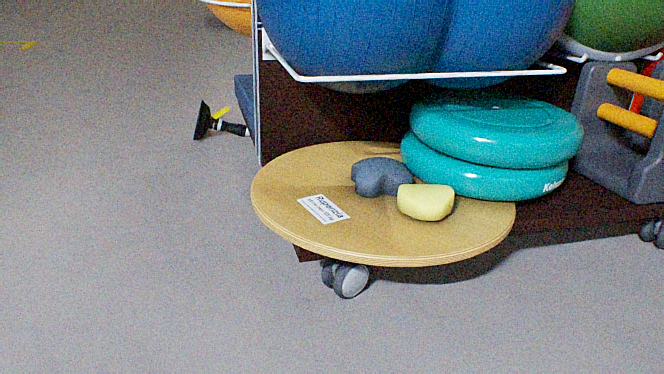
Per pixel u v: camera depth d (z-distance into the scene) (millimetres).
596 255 982
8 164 1282
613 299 856
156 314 780
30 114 1657
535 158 804
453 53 767
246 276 879
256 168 1314
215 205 1117
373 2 655
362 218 795
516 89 1200
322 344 733
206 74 2267
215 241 980
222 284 856
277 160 1001
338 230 758
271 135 1080
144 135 1512
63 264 893
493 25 723
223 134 1545
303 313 795
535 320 799
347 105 1098
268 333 751
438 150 871
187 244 967
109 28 3398
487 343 747
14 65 2297
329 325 771
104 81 2088
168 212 1081
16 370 669
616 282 902
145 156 1362
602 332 779
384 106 1124
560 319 803
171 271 885
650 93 928
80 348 709
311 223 774
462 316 802
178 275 875
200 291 836
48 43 2821
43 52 2588
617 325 795
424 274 904
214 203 1126
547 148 801
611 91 1040
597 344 754
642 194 897
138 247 951
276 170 956
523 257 967
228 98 1917
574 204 907
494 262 947
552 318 805
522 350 737
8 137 1457
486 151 807
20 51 2591
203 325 761
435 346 738
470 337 758
